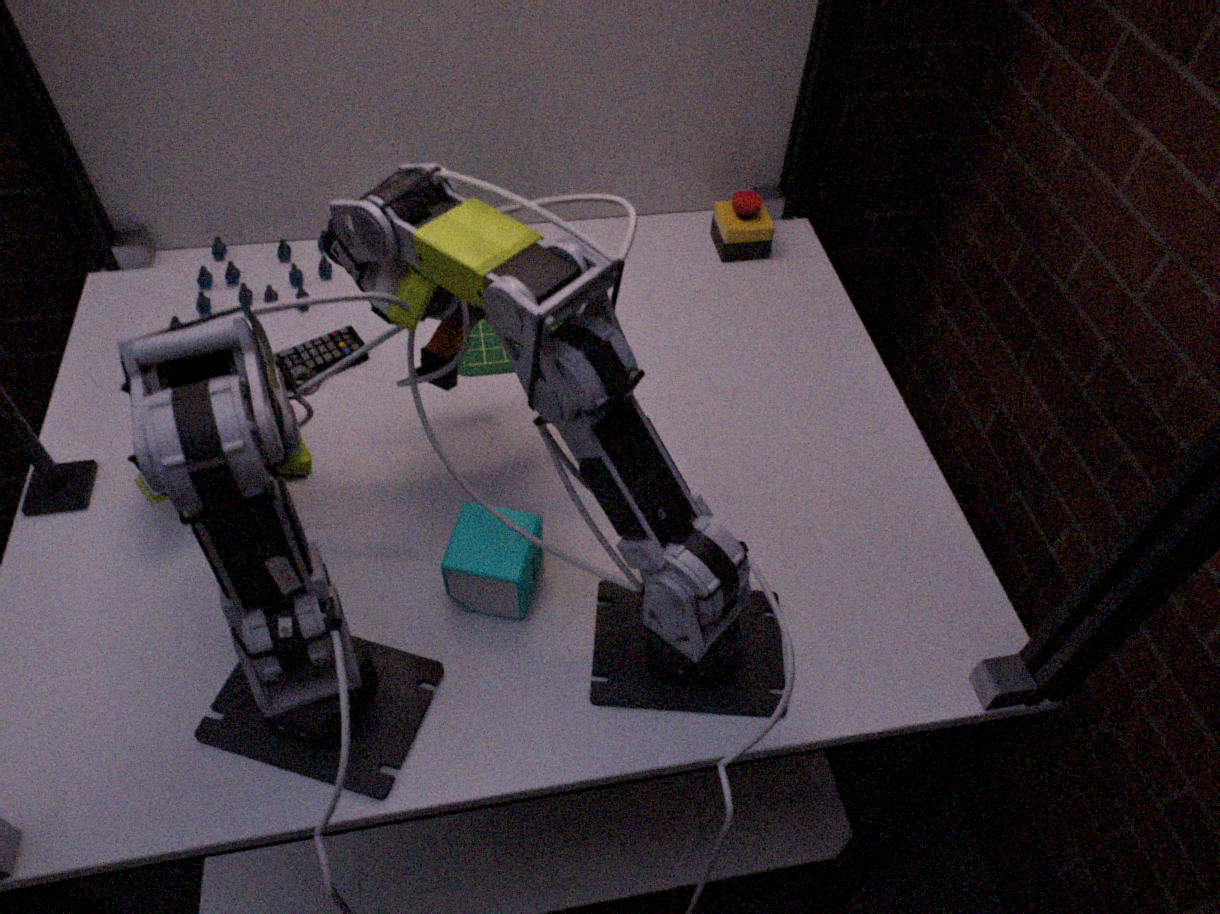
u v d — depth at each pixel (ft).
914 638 2.866
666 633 2.550
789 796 4.650
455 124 3.747
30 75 3.264
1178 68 3.230
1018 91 4.125
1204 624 3.389
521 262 2.179
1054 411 4.114
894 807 3.761
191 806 2.447
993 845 5.088
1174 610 3.529
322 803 2.465
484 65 3.578
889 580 3.003
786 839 4.512
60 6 3.156
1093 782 4.144
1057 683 2.618
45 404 5.074
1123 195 3.552
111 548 2.960
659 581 2.394
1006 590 4.661
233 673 2.664
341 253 2.512
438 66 3.548
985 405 4.661
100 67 3.331
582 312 2.319
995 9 4.230
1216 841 3.460
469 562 2.684
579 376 2.155
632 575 2.535
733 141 4.052
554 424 2.337
